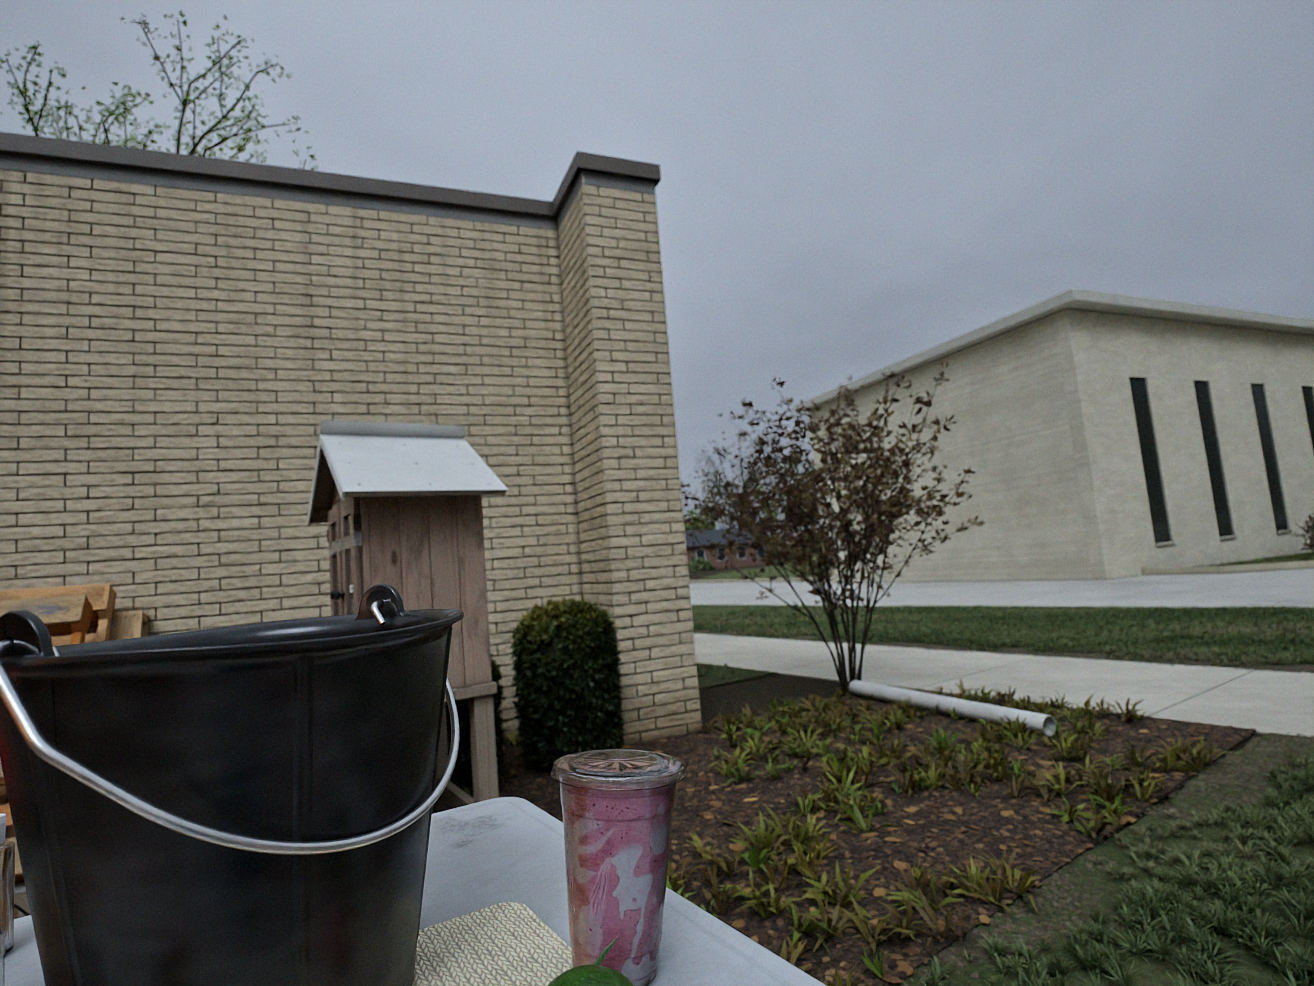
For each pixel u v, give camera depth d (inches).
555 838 30.32
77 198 150.79
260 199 165.24
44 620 123.62
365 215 174.22
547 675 138.42
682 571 168.21
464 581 97.75
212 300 158.87
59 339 146.27
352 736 16.65
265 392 160.32
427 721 19.29
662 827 19.45
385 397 170.83
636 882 18.82
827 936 71.65
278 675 15.46
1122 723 141.12
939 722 154.53
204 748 14.81
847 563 191.15
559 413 187.20
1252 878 75.46
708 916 22.60
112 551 145.11
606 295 170.45
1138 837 89.47
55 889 14.76
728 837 100.41
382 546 92.48
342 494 86.45
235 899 15.09
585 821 19.05
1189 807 97.23
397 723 17.85
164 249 156.05
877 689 180.27
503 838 30.80
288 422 161.35
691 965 19.90
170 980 14.74
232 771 15.03
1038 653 233.05
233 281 160.70
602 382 167.09
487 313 183.11
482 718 96.52
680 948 20.84
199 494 152.69
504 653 173.43
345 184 171.92
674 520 169.14
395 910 18.07
